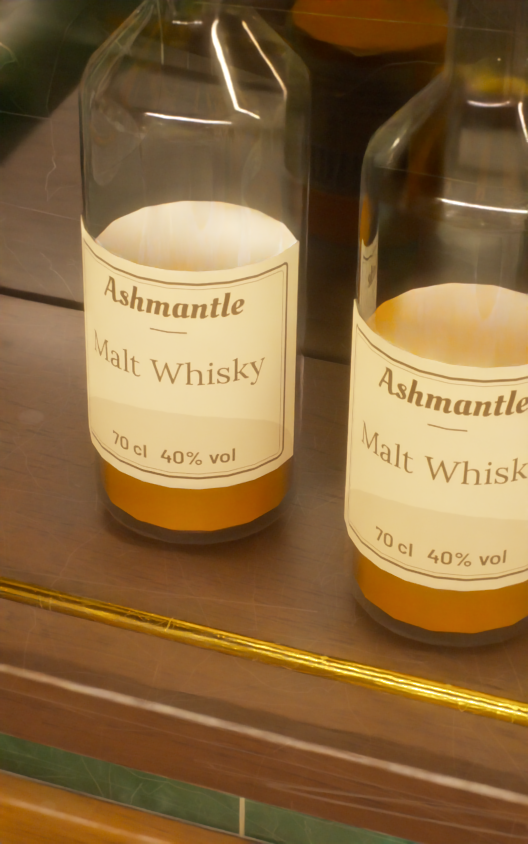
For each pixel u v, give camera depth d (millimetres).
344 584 813
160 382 778
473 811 732
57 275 964
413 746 742
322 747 742
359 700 761
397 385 720
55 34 895
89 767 1140
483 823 734
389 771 735
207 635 738
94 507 850
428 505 739
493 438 720
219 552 828
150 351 772
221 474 801
